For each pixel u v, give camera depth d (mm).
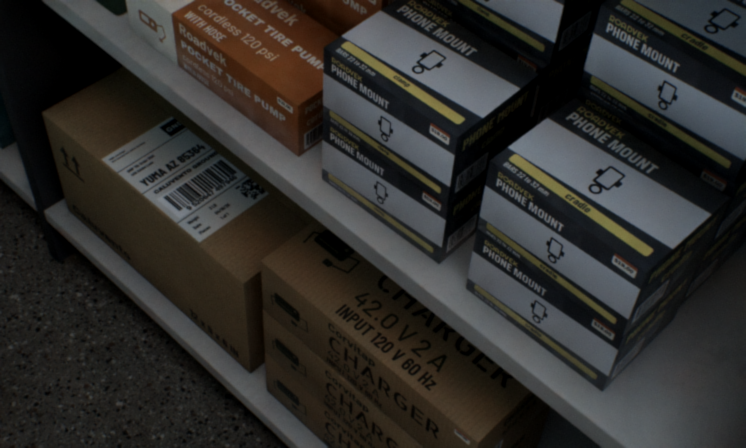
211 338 1137
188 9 810
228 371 1115
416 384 865
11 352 1234
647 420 663
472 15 703
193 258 1049
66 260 1320
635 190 615
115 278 1189
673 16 617
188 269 1075
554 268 636
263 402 1094
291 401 1068
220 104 821
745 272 739
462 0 702
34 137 1164
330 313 905
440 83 665
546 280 648
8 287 1291
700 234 614
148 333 1257
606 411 665
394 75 668
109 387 1210
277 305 964
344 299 914
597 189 615
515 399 860
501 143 691
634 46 621
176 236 1049
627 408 667
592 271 611
